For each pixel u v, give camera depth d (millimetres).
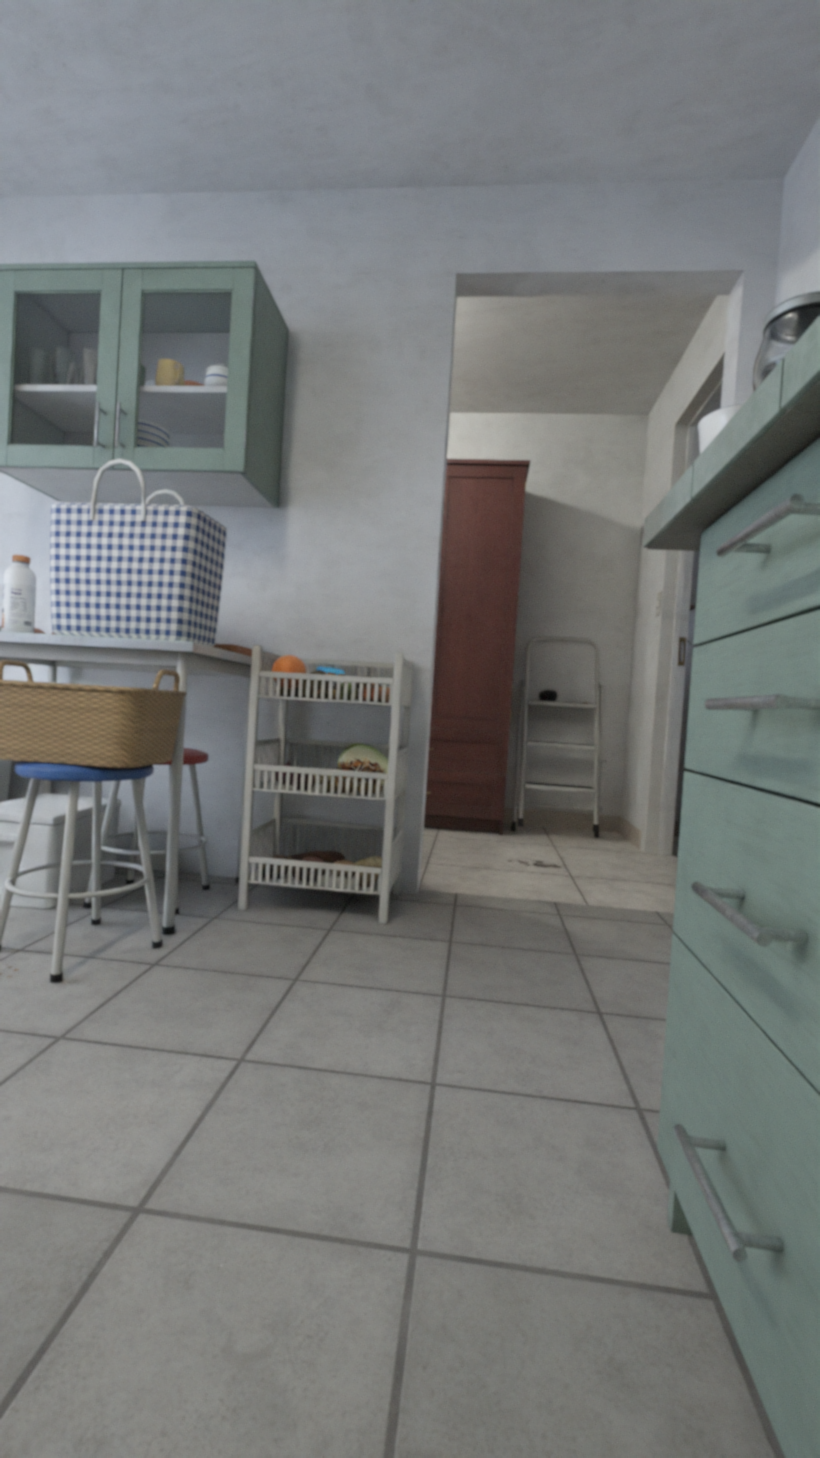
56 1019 1183
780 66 1641
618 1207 809
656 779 3029
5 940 1533
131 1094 976
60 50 1715
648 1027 1295
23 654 1667
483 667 3251
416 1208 787
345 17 1589
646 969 1601
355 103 1814
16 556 1753
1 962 1411
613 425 3553
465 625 3257
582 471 3575
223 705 2190
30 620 1771
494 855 2792
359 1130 926
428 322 2094
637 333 2801
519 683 3631
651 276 2041
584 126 1841
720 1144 593
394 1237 742
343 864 1941
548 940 1766
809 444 529
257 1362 592
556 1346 625
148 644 1590
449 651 3267
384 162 2004
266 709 2174
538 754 3627
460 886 2260
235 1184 808
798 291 1828
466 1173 852
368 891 1817
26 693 1360
